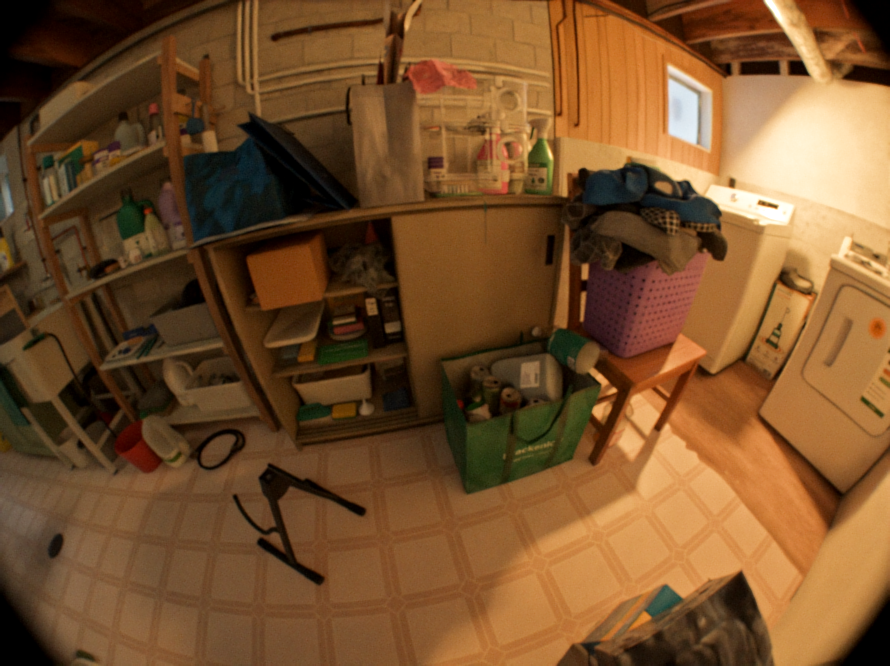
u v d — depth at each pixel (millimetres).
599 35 882
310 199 584
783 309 996
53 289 672
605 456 974
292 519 793
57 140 335
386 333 1073
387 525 805
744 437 864
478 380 933
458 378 1021
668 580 501
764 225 794
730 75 1009
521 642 454
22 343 350
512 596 579
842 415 449
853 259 437
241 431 1141
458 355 1030
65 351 597
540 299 1005
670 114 1266
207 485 851
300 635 448
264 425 1187
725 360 1213
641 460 922
